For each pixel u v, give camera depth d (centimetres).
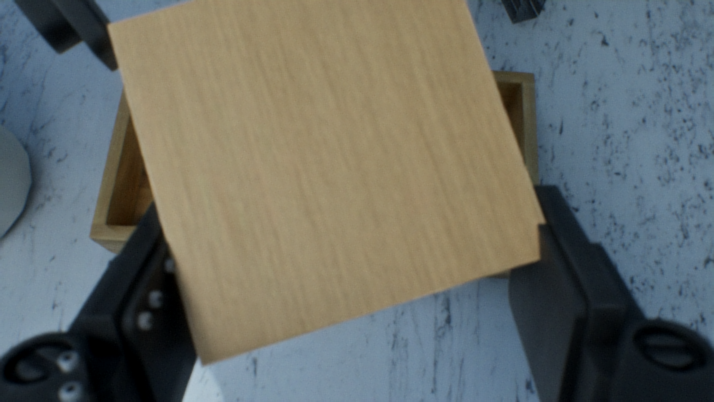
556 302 9.7
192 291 10.5
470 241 10.7
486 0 52.1
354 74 11.1
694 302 43.4
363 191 10.8
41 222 44.5
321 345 41.8
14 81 48.5
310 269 10.6
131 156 42.7
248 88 11.0
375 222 10.7
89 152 46.5
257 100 11.0
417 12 11.2
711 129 48.2
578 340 9.0
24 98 48.0
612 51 50.5
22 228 44.3
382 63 11.1
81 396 7.7
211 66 11.1
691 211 45.8
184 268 10.6
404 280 10.6
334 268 10.6
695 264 44.3
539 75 49.6
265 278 10.6
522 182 10.8
